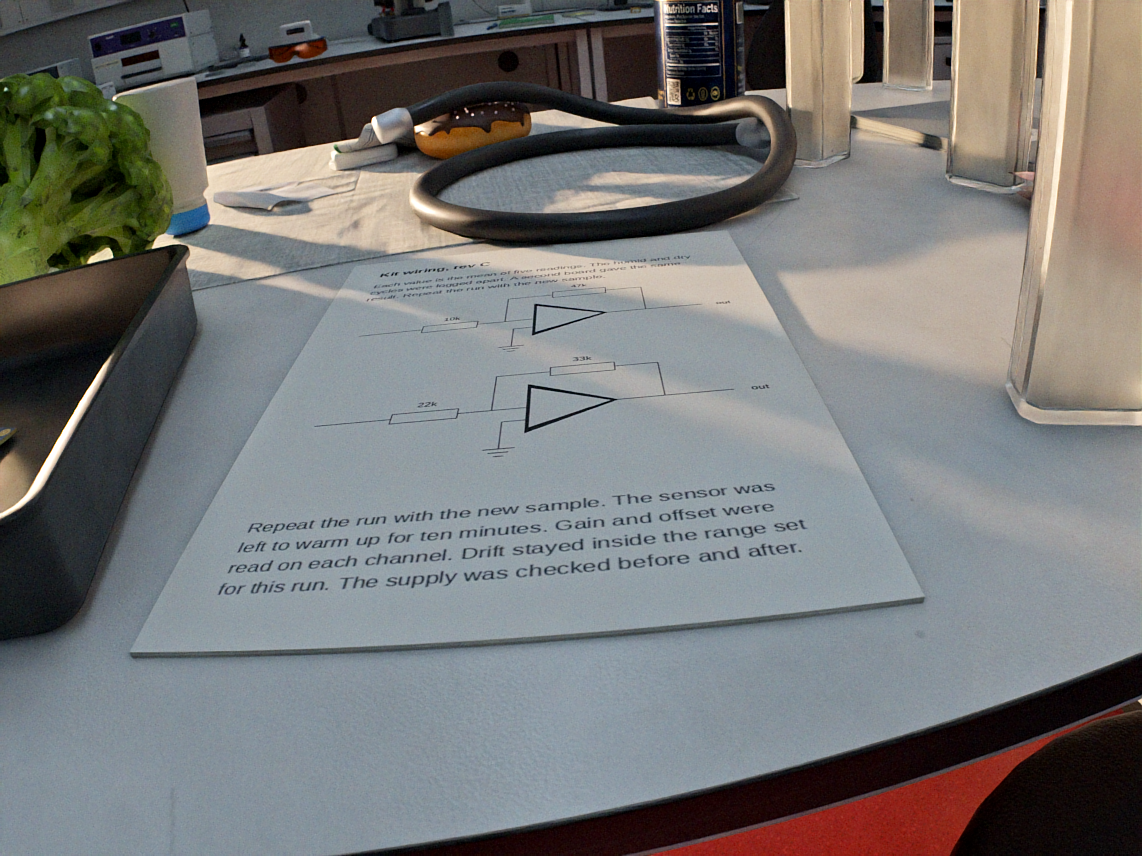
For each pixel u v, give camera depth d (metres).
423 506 0.255
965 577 0.207
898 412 0.281
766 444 0.268
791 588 0.209
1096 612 0.189
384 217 0.552
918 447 0.262
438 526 0.246
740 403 0.292
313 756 0.177
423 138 0.678
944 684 0.178
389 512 0.254
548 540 0.236
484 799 0.165
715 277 0.397
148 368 0.315
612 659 0.197
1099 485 0.233
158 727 0.186
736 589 0.211
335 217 0.567
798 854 0.881
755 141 0.601
